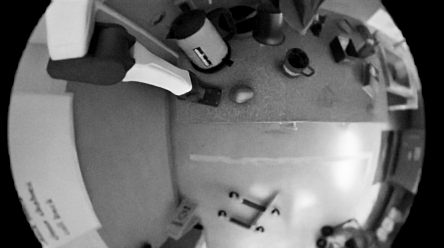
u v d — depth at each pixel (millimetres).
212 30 281
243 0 354
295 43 343
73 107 459
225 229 1504
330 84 318
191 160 1561
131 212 877
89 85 564
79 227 329
